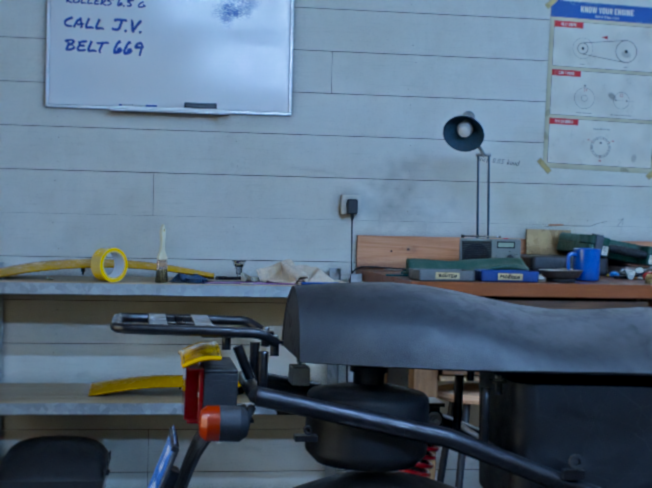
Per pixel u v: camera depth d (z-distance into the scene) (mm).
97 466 3716
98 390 3790
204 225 4126
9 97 4021
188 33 4093
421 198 4236
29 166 4035
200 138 4117
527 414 1630
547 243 4267
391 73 4211
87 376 4079
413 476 1704
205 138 4120
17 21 4019
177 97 4092
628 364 1603
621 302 3451
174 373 4122
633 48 4338
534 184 4296
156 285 3659
